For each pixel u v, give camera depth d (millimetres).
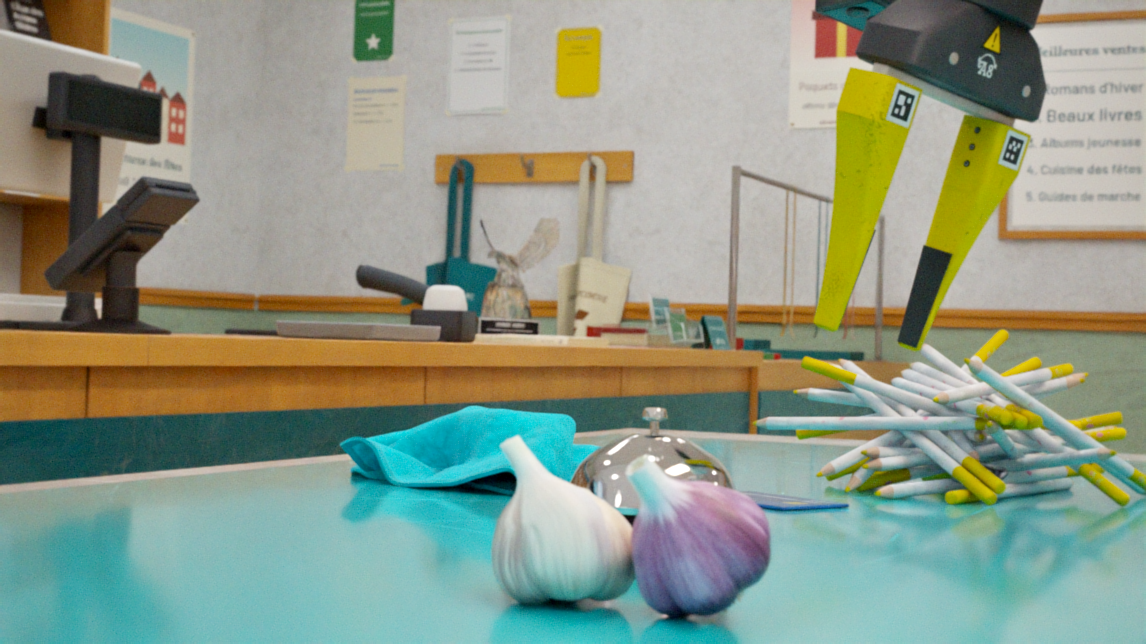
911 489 1043
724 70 4838
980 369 998
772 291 4761
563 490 568
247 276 5454
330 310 5358
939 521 909
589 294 4896
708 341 3333
